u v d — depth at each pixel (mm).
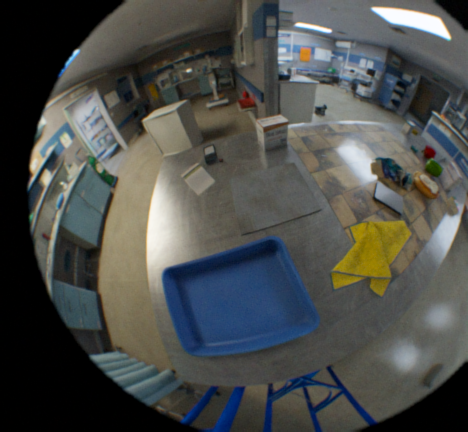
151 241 271
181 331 144
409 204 349
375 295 215
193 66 2895
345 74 3764
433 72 1362
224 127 2220
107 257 797
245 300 220
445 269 789
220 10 842
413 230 296
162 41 1246
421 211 332
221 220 320
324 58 4203
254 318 199
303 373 119
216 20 1296
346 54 3469
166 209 330
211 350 132
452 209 327
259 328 187
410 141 619
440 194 379
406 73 2398
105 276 640
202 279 236
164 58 2053
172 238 284
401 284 218
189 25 1064
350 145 503
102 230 961
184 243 281
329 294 229
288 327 188
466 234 968
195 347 133
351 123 628
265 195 358
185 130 1515
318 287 239
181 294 209
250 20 684
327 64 4503
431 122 1379
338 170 418
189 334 153
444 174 396
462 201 359
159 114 1208
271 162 432
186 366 96
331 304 216
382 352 464
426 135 1611
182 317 174
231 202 349
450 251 903
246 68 1686
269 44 784
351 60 3482
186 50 2242
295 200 350
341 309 208
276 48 834
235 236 299
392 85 2744
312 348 160
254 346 147
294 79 1297
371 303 206
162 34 874
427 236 279
